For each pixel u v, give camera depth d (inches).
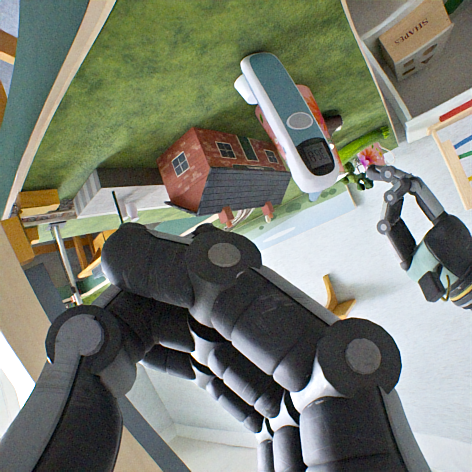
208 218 43.07
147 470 10.83
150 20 6.51
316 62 11.77
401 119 36.95
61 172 12.11
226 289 2.18
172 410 91.63
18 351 9.14
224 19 7.49
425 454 43.70
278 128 9.42
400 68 32.02
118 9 5.84
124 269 2.32
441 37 28.01
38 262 79.49
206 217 43.25
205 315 2.45
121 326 2.64
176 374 3.53
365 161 32.02
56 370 2.06
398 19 29.14
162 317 2.92
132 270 2.32
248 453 65.50
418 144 40.29
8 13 29.64
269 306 2.03
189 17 6.94
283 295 2.10
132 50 7.33
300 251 55.83
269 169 18.73
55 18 7.14
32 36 8.24
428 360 43.41
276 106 9.29
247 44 9.15
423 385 44.22
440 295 8.33
